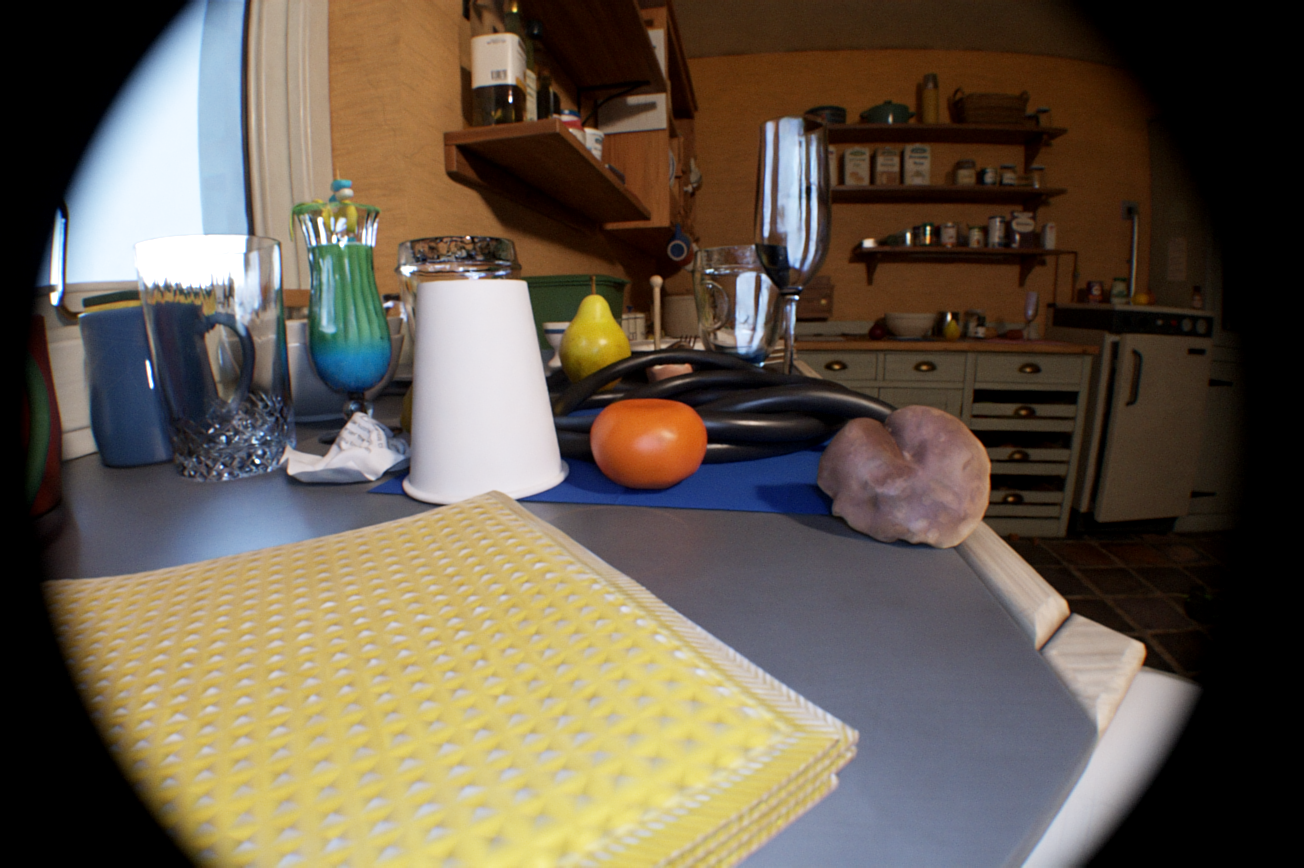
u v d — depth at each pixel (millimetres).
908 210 2620
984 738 94
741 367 445
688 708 91
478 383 224
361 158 721
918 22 2224
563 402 385
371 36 679
